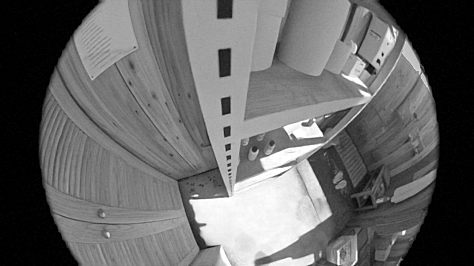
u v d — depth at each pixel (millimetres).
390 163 866
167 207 751
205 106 88
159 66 285
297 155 531
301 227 1064
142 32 159
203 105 86
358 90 217
